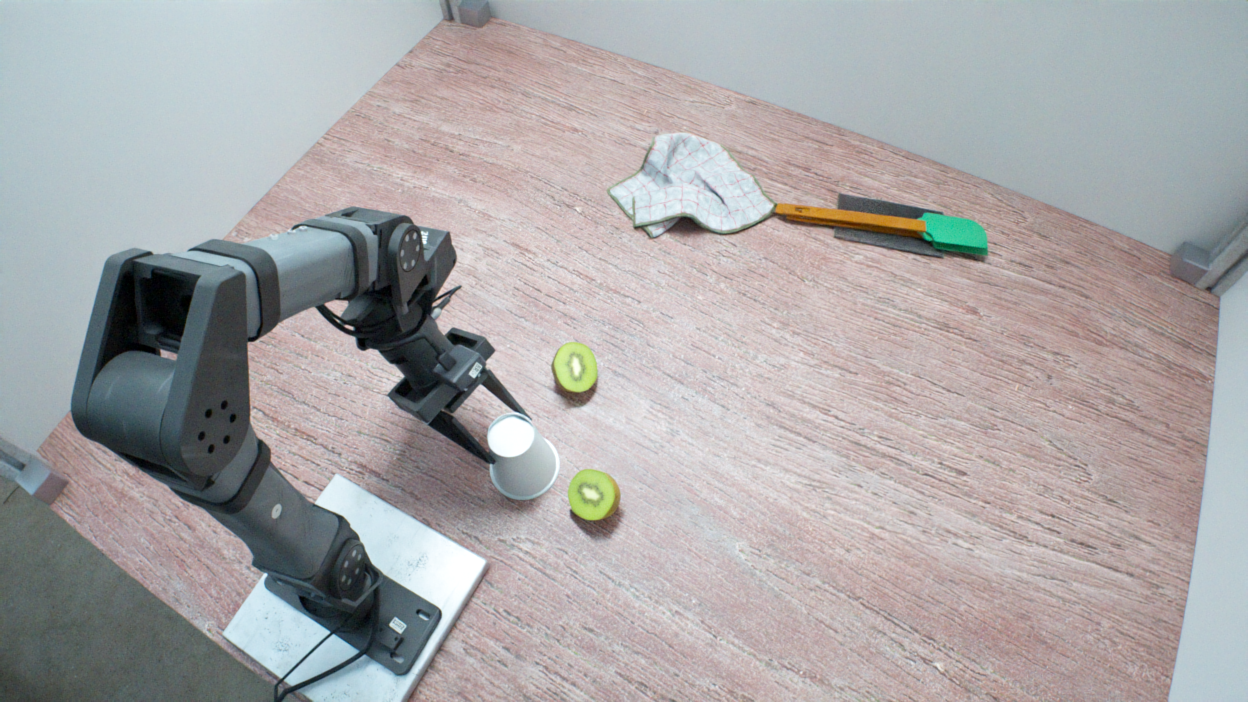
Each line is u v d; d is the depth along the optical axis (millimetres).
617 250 958
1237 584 624
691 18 1036
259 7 887
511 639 716
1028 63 833
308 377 876
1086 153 886
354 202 1019
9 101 652
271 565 575
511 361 879
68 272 792
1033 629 698
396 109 1115
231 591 745
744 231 968
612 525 773
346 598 628
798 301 909
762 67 1046
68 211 763
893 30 894
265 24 908
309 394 864
